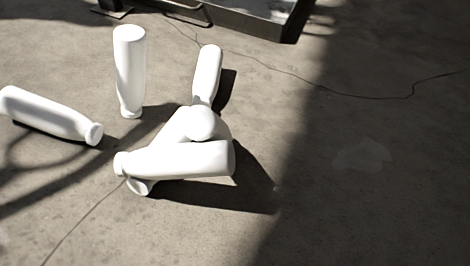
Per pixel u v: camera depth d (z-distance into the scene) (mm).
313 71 1115
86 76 945
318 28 1313
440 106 1084
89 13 1159
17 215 654
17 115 762
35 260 604
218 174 653
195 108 665
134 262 626
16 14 1095
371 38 1319
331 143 904
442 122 1031
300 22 1325
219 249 665
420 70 1212
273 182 792
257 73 1065
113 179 737
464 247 747
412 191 833
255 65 1092
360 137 936
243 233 695
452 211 809
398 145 936
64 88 902
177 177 665
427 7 1593
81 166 748
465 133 1011
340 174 837
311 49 1204
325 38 1269
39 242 626
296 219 735
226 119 909
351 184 821
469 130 1023
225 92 983
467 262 723
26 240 625
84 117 779
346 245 710
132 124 851
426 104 1081
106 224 667
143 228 672
